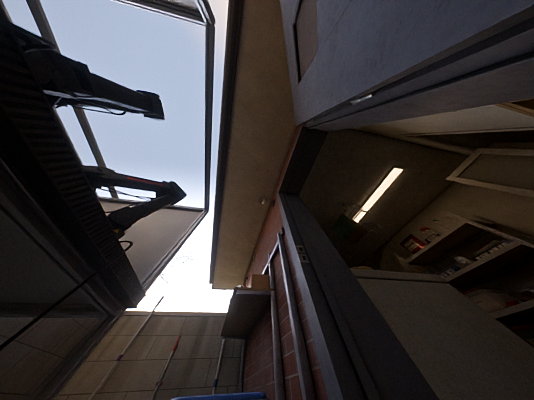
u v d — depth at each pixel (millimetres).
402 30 279
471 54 243
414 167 1846
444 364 483
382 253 2744
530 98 355
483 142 1440
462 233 1665
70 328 1160
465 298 774
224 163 1709
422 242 2033
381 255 2754
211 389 1252
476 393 431
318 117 917
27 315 394
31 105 164
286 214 1160
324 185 1945
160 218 949
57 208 218
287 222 1045
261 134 1558
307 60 761
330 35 492
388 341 446
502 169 1289
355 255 2946
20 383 928
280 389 568
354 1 366
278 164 1764
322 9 498
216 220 2402
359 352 407
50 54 221
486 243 1463
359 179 1914
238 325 1325
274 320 788
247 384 1098
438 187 2045
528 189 1150
